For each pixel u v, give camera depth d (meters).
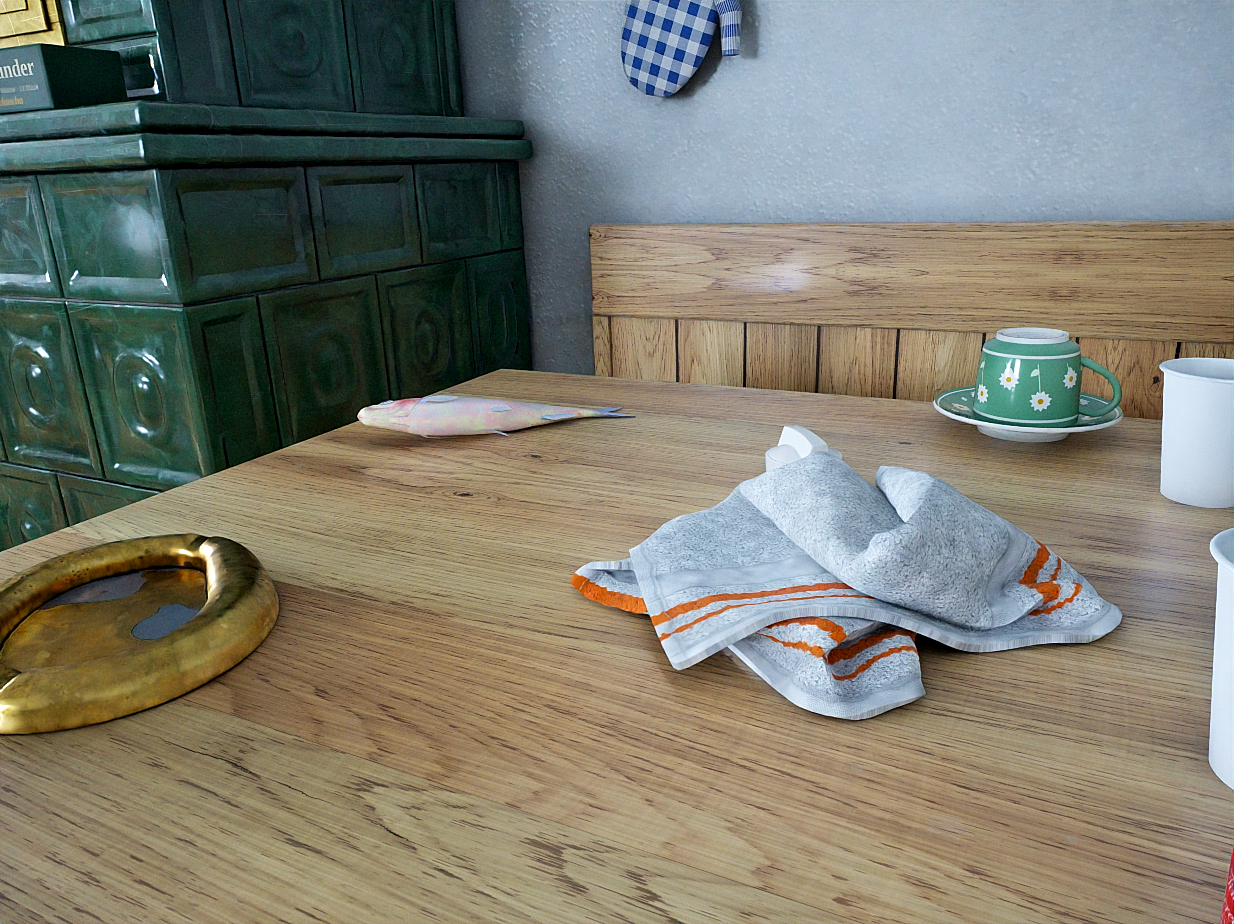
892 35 1.175
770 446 0.740
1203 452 0.570
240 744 0.374
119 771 0.359
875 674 0.391
